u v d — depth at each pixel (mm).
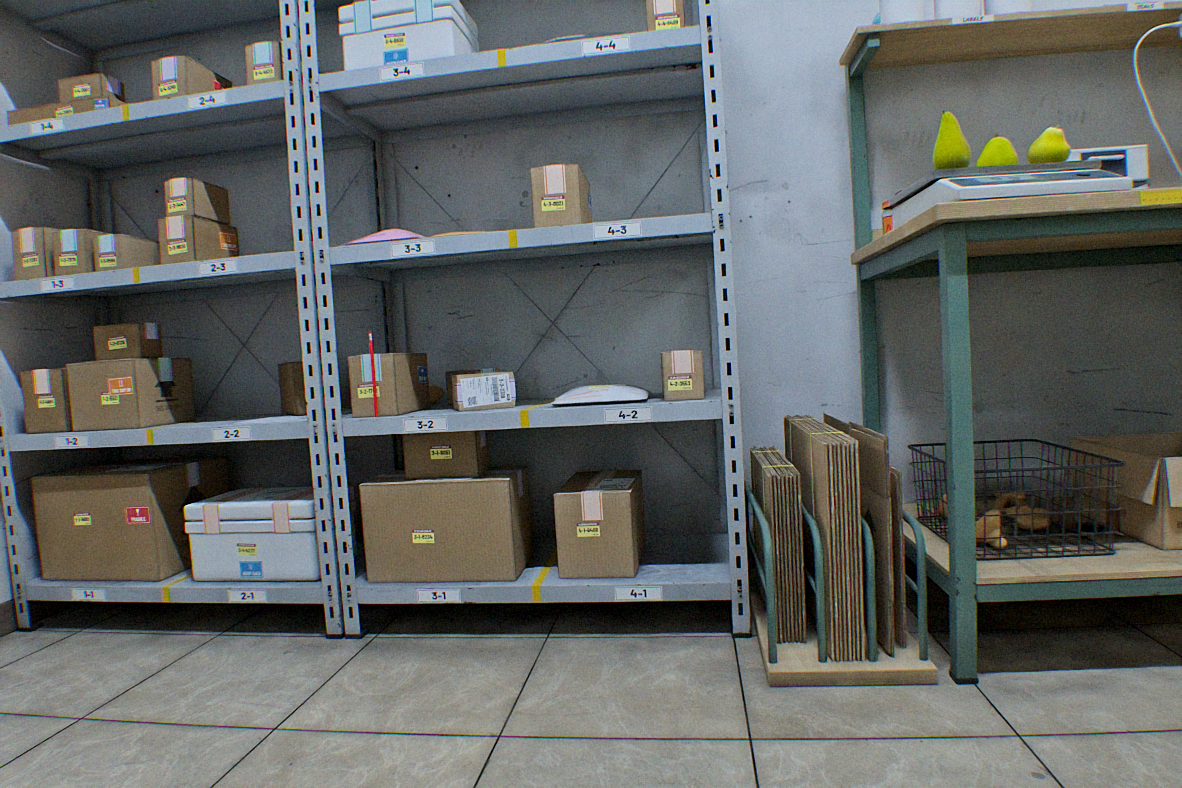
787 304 1792
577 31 1822
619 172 1829
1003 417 1736
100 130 1700
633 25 1802
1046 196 1087
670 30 1394
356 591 1555
